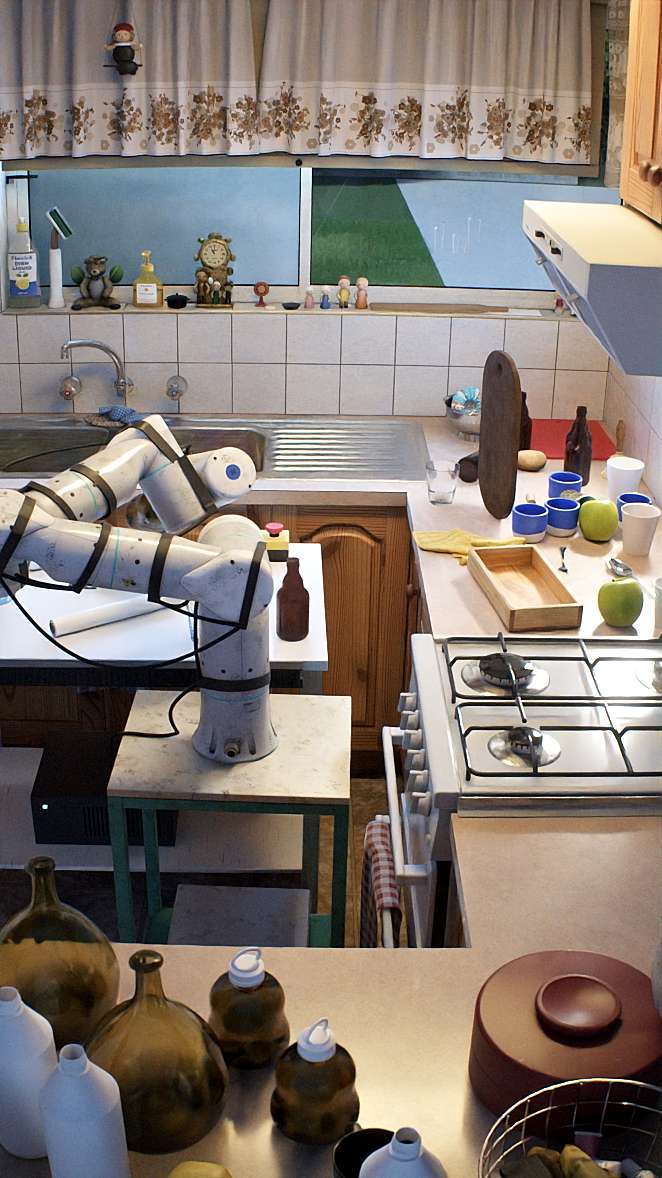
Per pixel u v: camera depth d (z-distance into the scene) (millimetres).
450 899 2108
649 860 1904
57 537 2101
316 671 2676
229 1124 1434
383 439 3645
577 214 2132
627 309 1757
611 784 2058
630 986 1503
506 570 2818
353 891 3231
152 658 2648
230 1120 1440
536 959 1551
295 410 3814
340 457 3496
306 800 2269
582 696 2265
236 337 3717
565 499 3044
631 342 1777
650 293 1746
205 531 2280
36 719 3582
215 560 2145
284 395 3794
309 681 2685
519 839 1953
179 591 2158
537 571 2811
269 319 3695
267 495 3266
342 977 1671
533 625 2574
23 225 3607
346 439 3643
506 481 3015
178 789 2276
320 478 3327
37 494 2222
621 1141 1408
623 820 1998
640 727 2137
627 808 2013
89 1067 1238
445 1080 1504
